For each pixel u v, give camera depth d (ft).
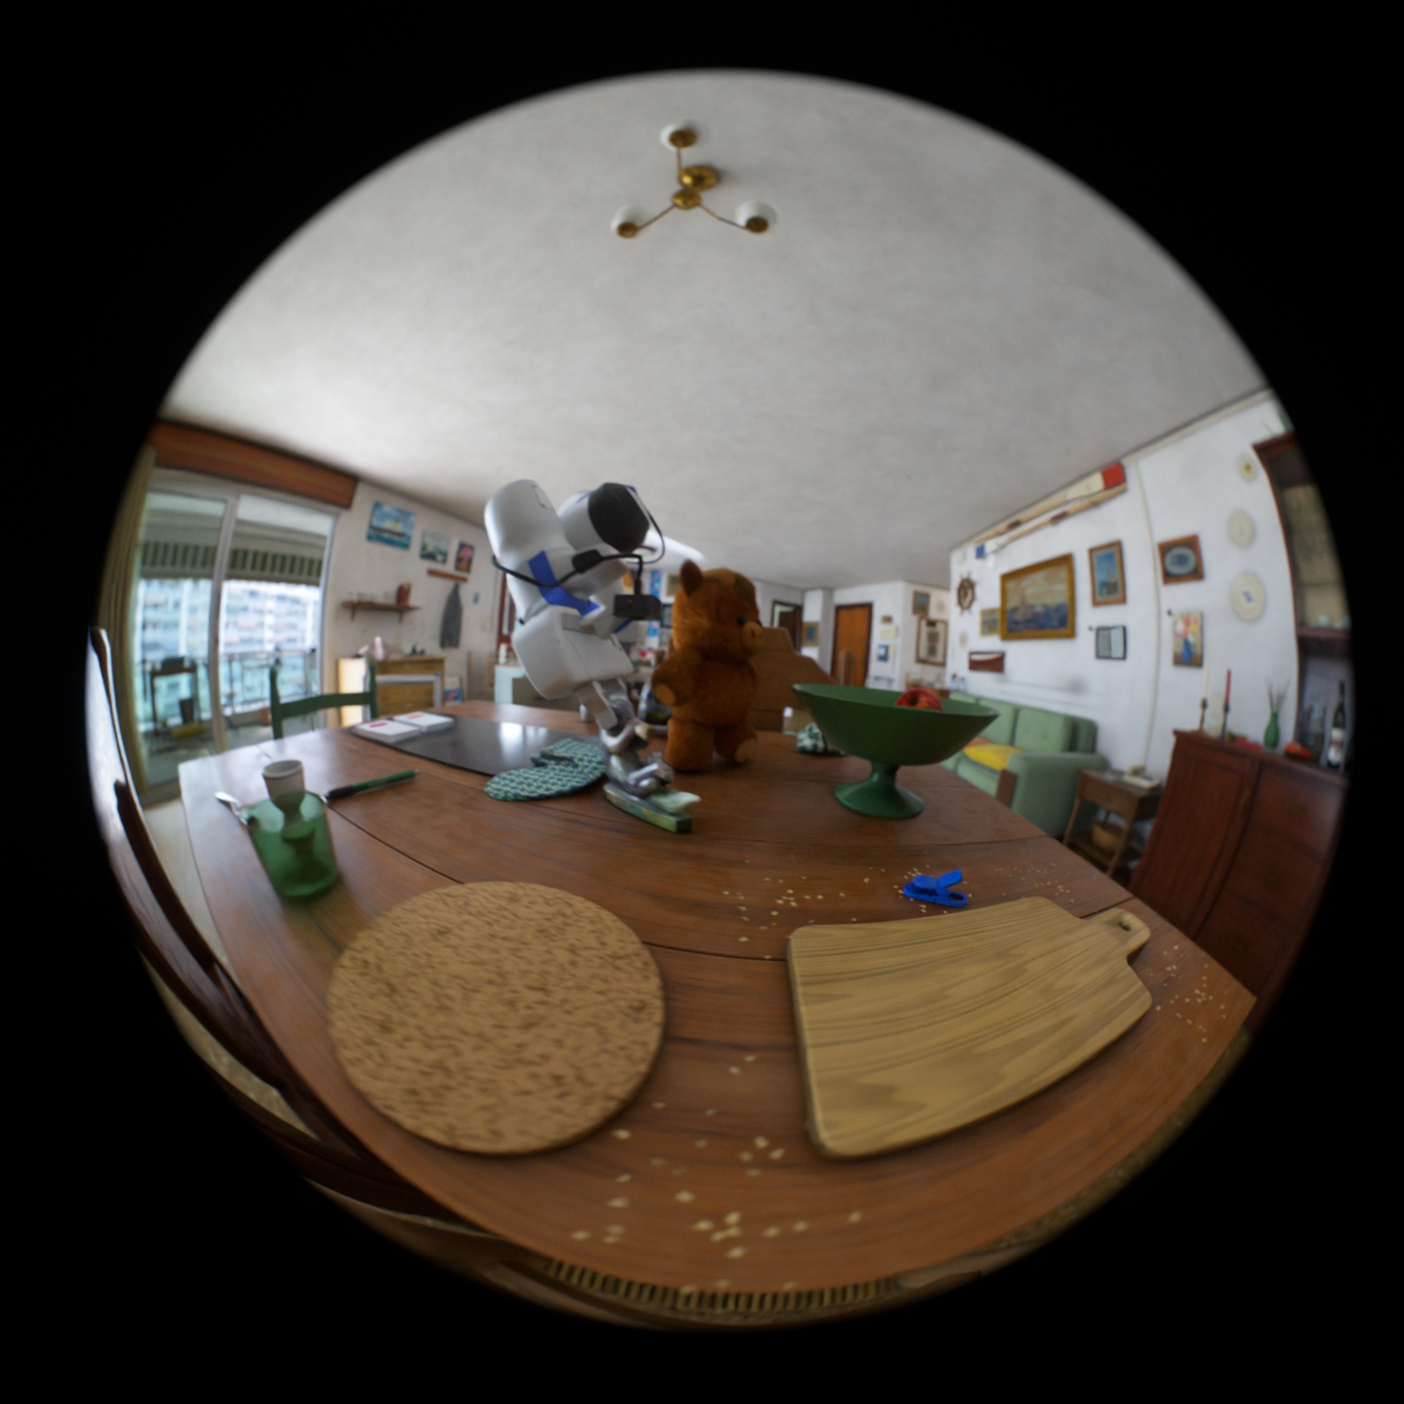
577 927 0.549
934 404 4.129
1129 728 3.663
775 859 0.926
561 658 0.877
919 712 0.934
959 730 0.963
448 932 0.434
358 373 2.063
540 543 1.049
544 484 8.622
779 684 2.762
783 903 0.729
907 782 1.618
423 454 5.500
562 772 1.354
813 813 1.248
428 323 1.916
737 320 3.126
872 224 1.094
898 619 17.344
